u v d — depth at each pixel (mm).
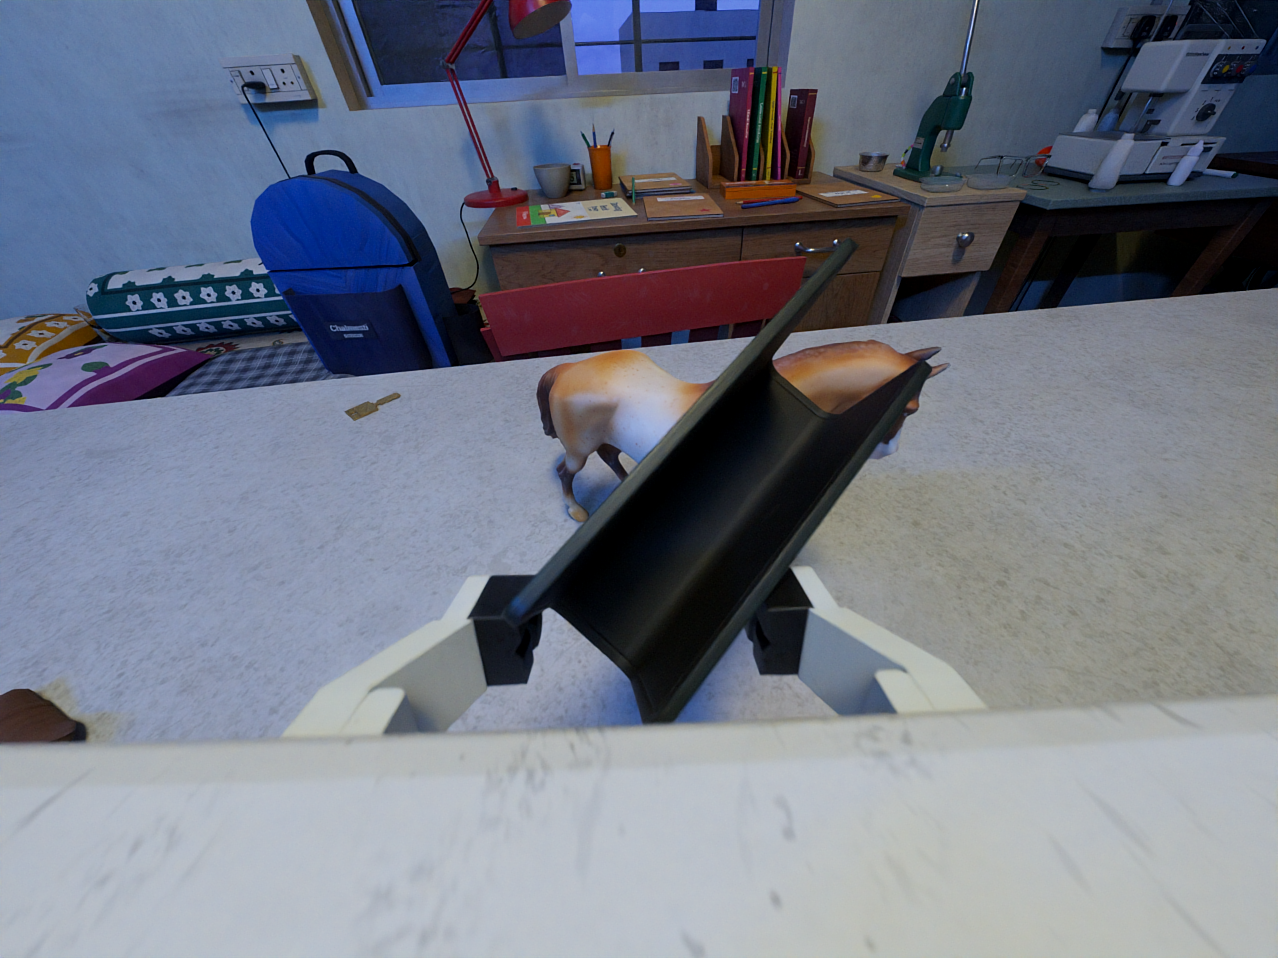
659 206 1008
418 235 906
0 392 869
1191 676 215
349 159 848
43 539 311
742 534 126
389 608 260
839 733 50
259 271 1170
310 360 1095
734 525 130
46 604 269
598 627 119
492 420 403
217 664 237
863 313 1158
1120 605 245
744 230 975
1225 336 478
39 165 1095
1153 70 1003
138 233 1223
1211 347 461
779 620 85
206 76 1036
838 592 258
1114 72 1289
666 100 1195
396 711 61
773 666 90
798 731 50
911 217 1047
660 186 1122
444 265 1398
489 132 1188
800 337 507
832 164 1358
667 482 128
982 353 466
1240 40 940
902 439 362
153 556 296
